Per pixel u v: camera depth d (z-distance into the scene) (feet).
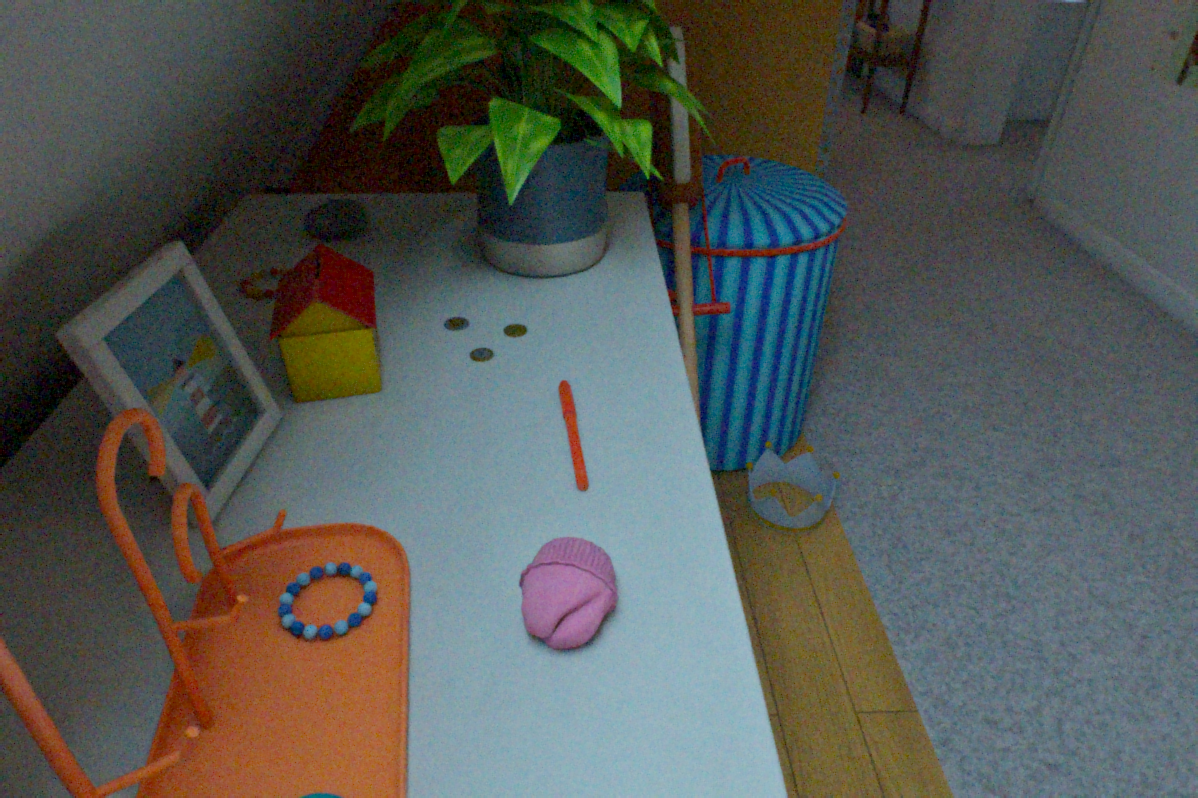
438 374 2.387
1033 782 3.402
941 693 3.757
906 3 12.105
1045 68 11.227
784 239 4.149
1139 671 3.863
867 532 4.635
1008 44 9.959
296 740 1.400
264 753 1.380
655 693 1.494
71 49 1.271
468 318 2.669
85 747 1.399
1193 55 6.554
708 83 5.104
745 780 1.356
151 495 1.938
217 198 3.696
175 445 1.769
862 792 3.362
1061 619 4.121
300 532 1.787
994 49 9.988
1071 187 8.171
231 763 1.364
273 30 2.677
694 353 3.895
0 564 1.751
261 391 2.111
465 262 3.025
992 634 4.040
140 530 1.840
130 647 1.573
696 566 1.758
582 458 2.016
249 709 1.449
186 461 1.794
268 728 1.419
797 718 3.645
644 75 2.670
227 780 1.339
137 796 1.279
